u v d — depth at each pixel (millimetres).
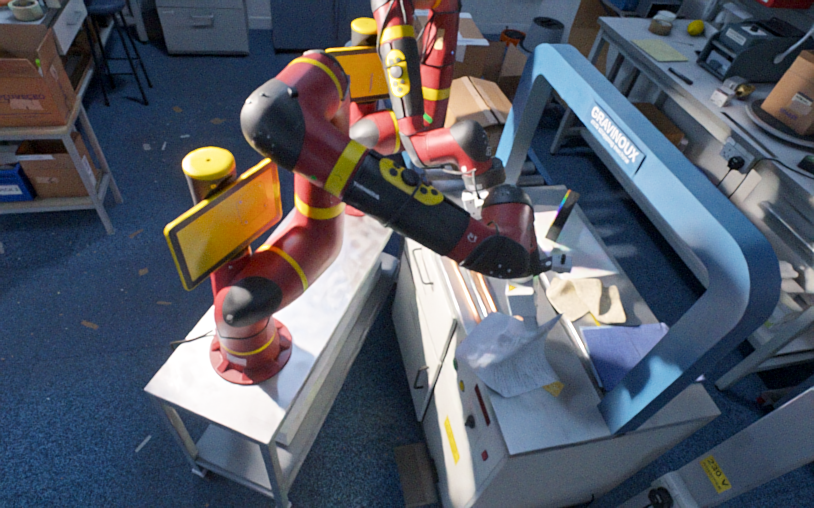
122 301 2067
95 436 1678
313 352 1249
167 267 2220
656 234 2768
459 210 713
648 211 2576
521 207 797
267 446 1091
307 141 660
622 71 3475
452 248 708
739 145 1853
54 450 1632
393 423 1826
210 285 2176
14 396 1742
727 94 1951
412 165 1665
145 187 2573
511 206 793
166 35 3424
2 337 1894
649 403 930
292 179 2752
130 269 2189
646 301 2400
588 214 2827
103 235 2311
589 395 1107
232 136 2973
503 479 1134
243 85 3403
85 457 1628
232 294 948
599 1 2918
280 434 1460
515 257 724
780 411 904
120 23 3515
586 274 1372
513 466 1064
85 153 2167
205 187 786
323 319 1323
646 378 925
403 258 1742
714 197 787
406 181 681
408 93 1155
